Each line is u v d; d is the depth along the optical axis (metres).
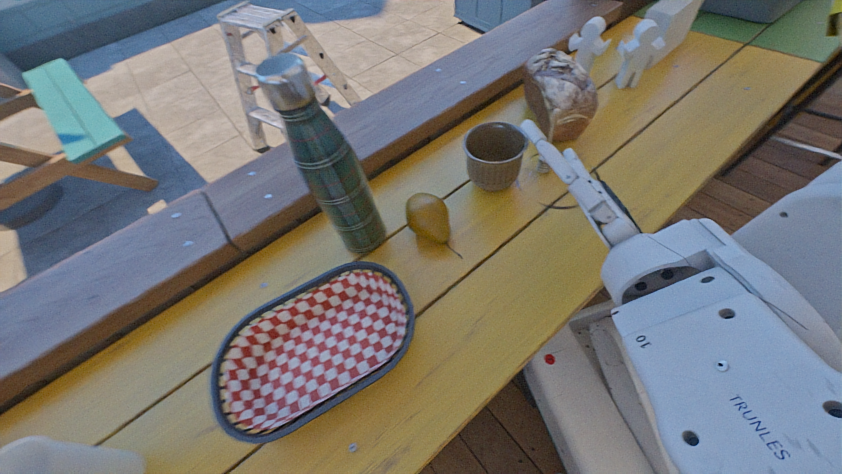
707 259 0.233
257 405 0.358
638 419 0.730
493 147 0.508
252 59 3.126
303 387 0.369
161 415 0.373
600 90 0.626
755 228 0.352
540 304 0.394
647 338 0.195
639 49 0.560
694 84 0.602
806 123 1.773
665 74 0.630
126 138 1.881
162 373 0.402
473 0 2.684
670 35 0.611
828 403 0.132
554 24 0.699
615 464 0.740
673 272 0.274
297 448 0.337
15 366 0.377
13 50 3.444
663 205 0.455
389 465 0.318
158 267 0.438
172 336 0.430
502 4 2.445
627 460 0.741
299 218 0.529
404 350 0.337
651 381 0.179
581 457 0.755
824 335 0.166
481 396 0.344
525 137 0.449
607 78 0.645
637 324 0.222
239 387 0.358
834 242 0.290
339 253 0.476
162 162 2.312
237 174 0.533
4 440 0.378
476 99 0.601
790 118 1.344
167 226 0.482
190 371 0.399
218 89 2.853
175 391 0.388
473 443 1.111
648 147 0.523
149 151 2.414
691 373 0.168
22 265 1.881
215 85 2.904
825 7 0.698
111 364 0.417
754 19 0.691
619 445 0.759
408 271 0.444
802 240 0.313
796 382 0.140
